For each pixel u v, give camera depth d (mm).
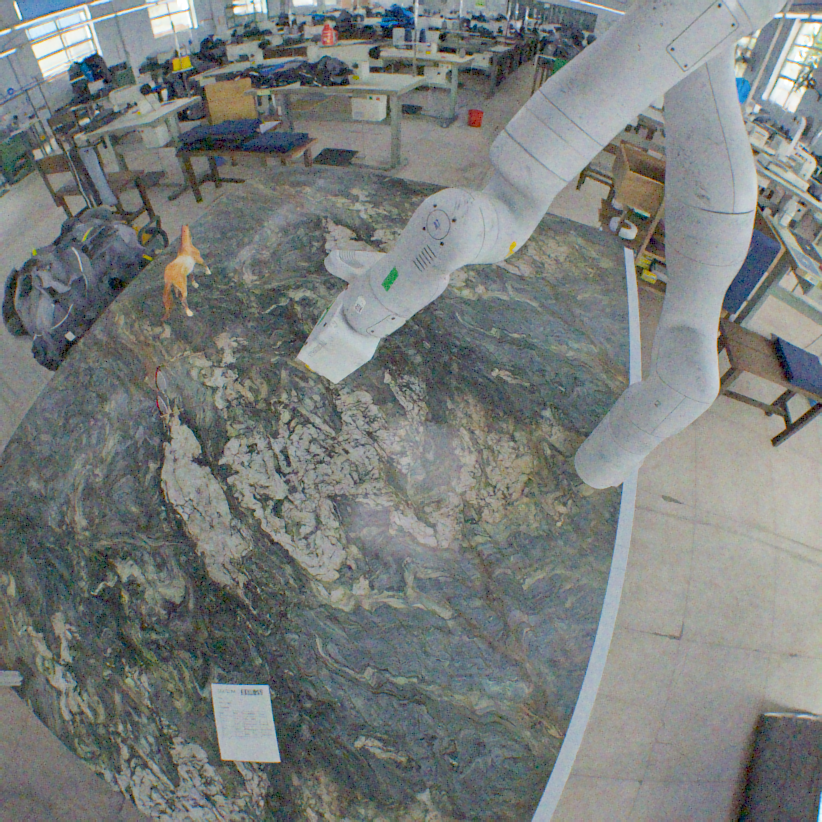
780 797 549
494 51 3409
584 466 624
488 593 546
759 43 4413
